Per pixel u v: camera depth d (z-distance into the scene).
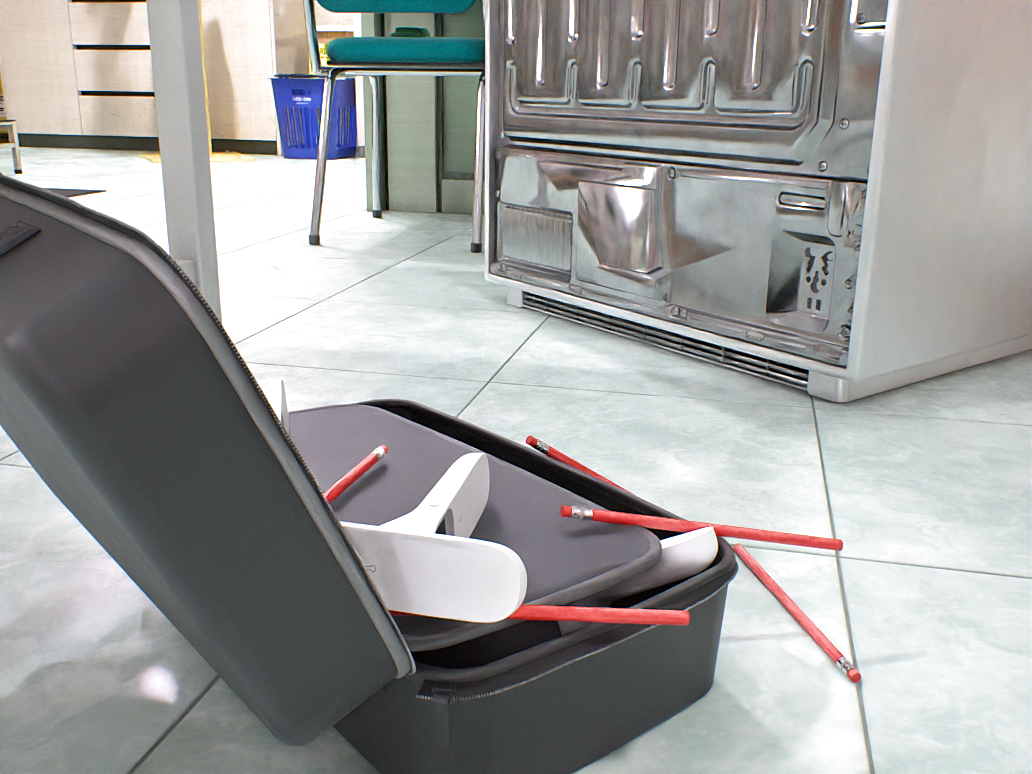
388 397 1.203
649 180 1.369
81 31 4.952
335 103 4.610
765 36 1.182
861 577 0.779
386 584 0.469
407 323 1.570
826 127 1.149
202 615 0.383
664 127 1.335
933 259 1.189
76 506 0.555
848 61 1.117
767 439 1.079
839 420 1.143
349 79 4.686
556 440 1.067
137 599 0.731
